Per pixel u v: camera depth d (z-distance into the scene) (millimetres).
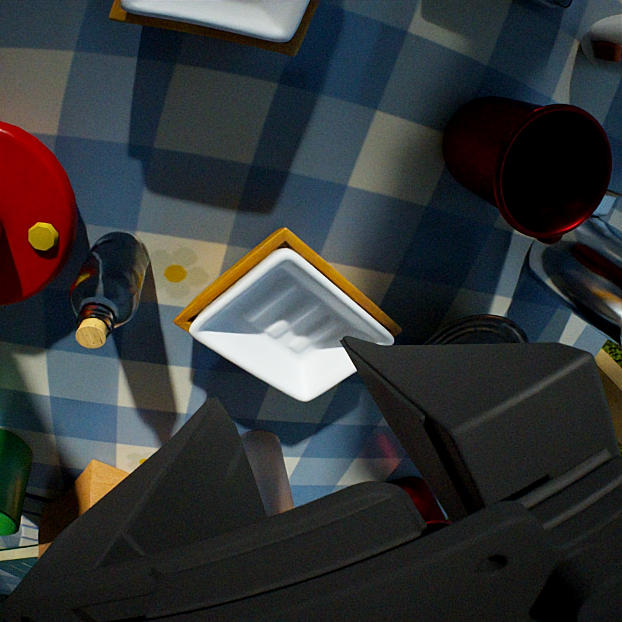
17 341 310
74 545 56
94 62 208
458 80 251
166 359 346
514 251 342
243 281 262
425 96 256
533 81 256
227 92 237
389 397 74
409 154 279
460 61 243
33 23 183
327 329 323
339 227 304
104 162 247
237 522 89
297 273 276
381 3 214
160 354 342
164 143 248
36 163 216
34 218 233
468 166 248
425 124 268
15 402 346
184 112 239
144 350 337
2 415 353
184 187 268
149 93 228
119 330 322
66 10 184
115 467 419
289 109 250
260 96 242
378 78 245
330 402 408
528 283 366
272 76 235
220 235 292
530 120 195
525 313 387
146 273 299
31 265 251
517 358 55
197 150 255
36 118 220
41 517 431
